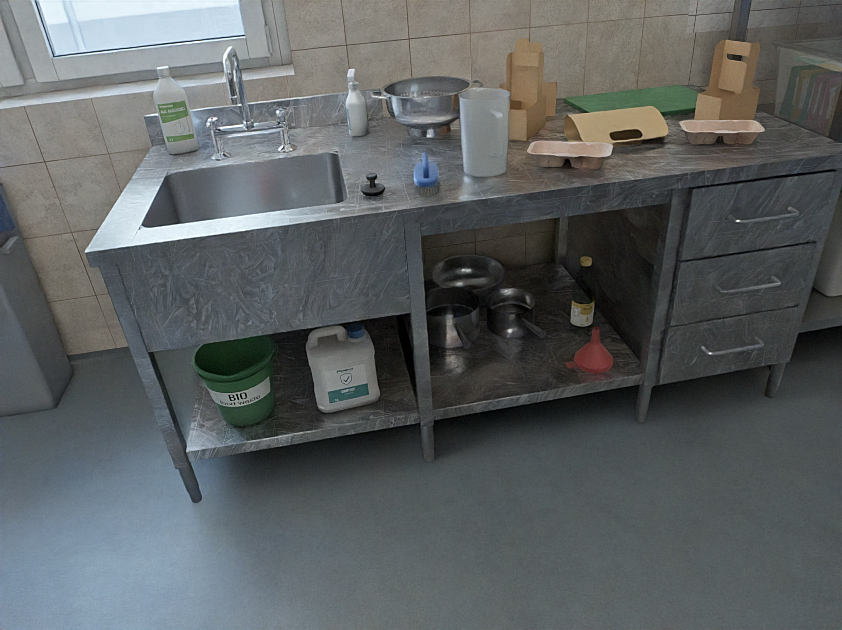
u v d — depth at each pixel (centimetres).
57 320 241.1
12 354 212.1
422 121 186.7
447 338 207.8
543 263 255.9
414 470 191.2
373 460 195.8
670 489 178.3
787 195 164.2
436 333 208.0
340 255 152.2
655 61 231.1
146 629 151.6
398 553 166.2
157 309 150.8
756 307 182.5
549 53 222.8
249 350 190.8
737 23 208.0
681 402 209.1
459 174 163.9
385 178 164.9
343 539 171.2
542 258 266.4
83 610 156.9
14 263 208.9
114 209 159.2
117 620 154.1
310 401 191.0
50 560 170.5
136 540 174.9
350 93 194.5
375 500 182.1
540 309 226.6
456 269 245.9
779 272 177.3
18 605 159.0
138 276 145.6
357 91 194.6
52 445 210.7
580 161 160.4
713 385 215.3
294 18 202.4
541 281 243.6
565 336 211.3
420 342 169.4
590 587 154.0
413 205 148.1
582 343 207.3
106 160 214.3
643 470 185.0
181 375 240.3
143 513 183.1
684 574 155.1
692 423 200.3
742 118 186.7
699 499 174.5
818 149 164.0
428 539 169.4
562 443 196.7
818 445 188.3
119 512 183.9
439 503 179.7
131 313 149.9
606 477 183.7
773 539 161.7
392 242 152.9
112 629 152.0
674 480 181.0
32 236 222.9
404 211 147.0
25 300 213.6
